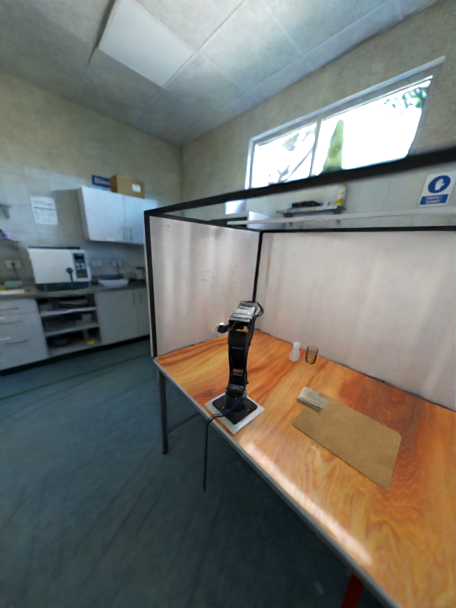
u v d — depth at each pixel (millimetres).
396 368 1093
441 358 958
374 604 891
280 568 975
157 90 2094
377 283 1088
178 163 3297
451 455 732
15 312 2049
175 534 1067
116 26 1483
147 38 1556
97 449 1474
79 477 1295
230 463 1436
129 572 935
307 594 906
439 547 495
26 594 861
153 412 1827
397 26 1368
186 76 1898
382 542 497
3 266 2316
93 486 1252
